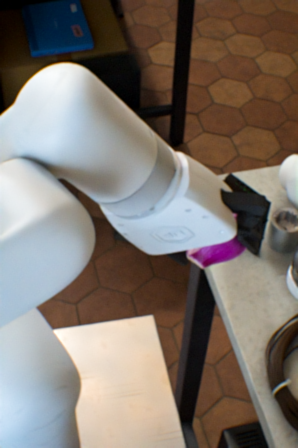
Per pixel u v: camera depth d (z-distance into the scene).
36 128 0.501
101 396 0.867
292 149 2.398
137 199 0.577
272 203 1.044
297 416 0.803
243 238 0.696
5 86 2.252
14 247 0.458
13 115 0.521
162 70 2.656
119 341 0.920
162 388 0.877
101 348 0.912
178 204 0.606
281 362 0.851
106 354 0.907
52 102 0.501
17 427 0.543
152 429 0.840
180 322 1.944
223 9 2.952
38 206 0.475
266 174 1.082
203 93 2.575
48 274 0.482
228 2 2.991
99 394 0.869
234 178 0.935
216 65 2.691
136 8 2.934
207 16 2.912
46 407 0.543
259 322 0.909
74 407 0.590
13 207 0.479
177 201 0.602
